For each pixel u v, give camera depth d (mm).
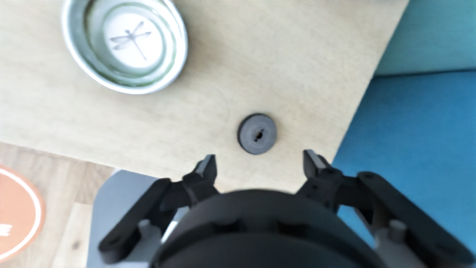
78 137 192
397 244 76
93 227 465
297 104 260
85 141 194
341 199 116
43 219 693
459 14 426
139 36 181
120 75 181
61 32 170
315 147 286
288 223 72
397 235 75
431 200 541
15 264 700
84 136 193
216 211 57
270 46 231
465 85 558
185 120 220
